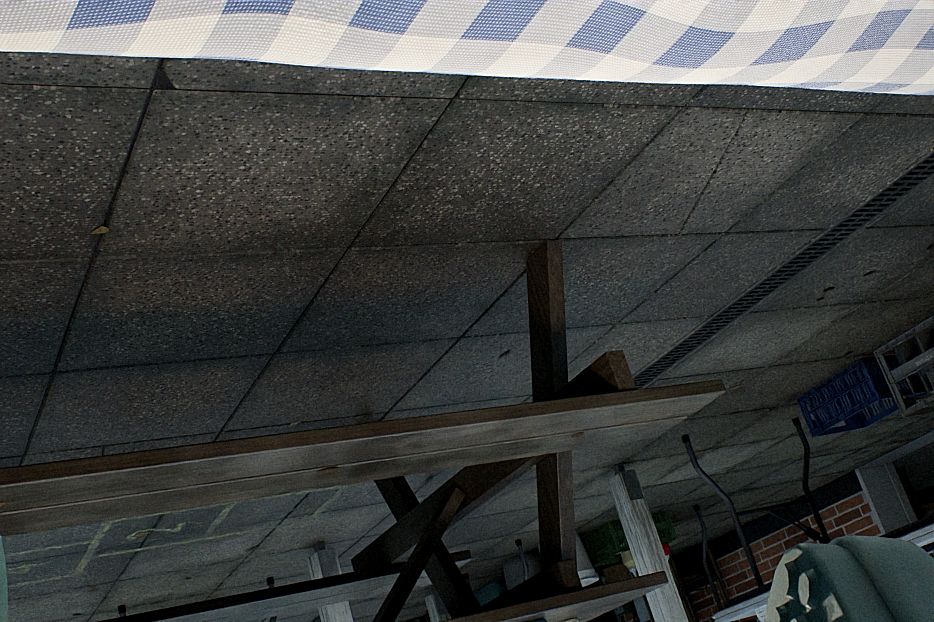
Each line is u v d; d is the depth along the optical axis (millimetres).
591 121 2121
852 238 3116
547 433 2292
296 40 424
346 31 432
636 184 2424
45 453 2878
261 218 2103
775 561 7522
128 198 1915
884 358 4308
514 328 3009
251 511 3917
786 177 2612
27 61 1538
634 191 2453
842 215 2933
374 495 4195
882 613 82
